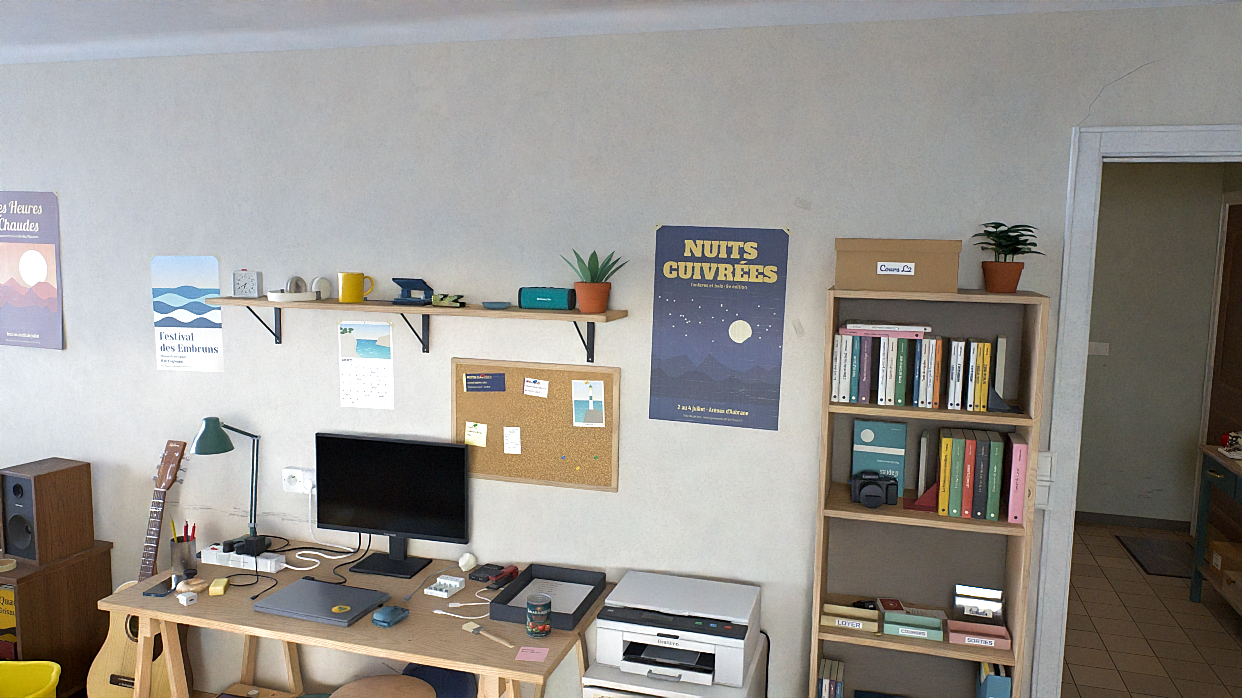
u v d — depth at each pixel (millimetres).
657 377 2821
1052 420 2488
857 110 2567
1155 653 4109
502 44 2854
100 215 3386
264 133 3141
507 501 3020
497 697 2331
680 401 2808
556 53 2806
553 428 2926
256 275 3067
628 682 2441
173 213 3288
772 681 2819
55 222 3450
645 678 2465
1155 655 4089
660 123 2734
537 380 2924
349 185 3066
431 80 2937
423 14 2821
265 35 3081
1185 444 5819
